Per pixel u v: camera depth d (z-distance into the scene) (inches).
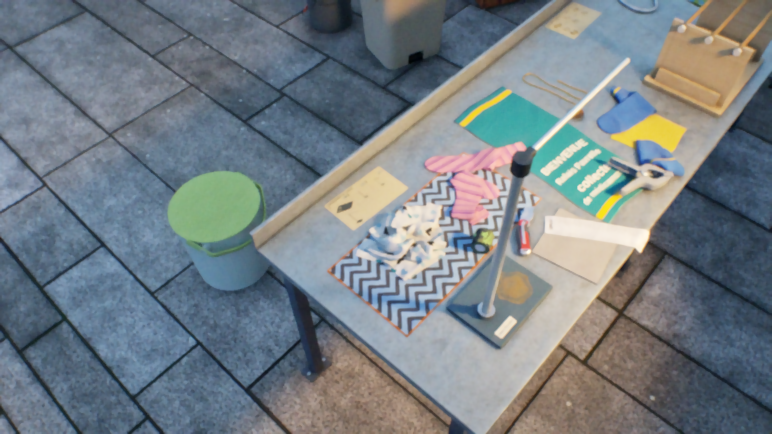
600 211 62.00
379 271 57.93
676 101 72.59
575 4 86.09
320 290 56.75
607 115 70.86
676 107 71.91
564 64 77.45
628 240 59.62
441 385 50.63
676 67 71.75
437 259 58.61
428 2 116.76
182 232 82.07
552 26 82.75
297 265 58.59
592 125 70.18
